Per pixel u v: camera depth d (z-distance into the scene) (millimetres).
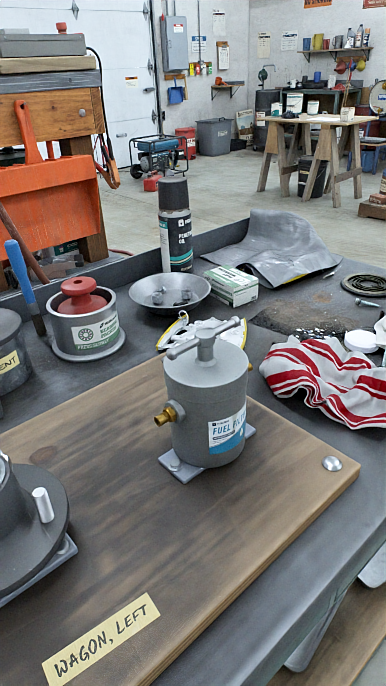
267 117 4534
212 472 472
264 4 6652
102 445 512
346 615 949
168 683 329
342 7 5866
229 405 427
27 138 1397
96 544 406
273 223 1049
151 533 413
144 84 6119
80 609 358
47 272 1655
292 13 6390
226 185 5265
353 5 5759
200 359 433
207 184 5349
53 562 385
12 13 4810
